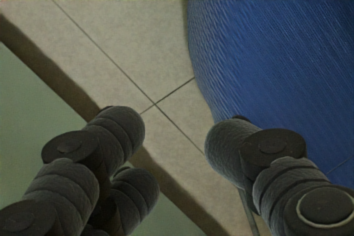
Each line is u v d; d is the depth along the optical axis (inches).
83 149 9.90
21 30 33.68
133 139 10.58
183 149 37.69
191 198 39.61
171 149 37.69
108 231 10.44
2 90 27.87
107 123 10.44
